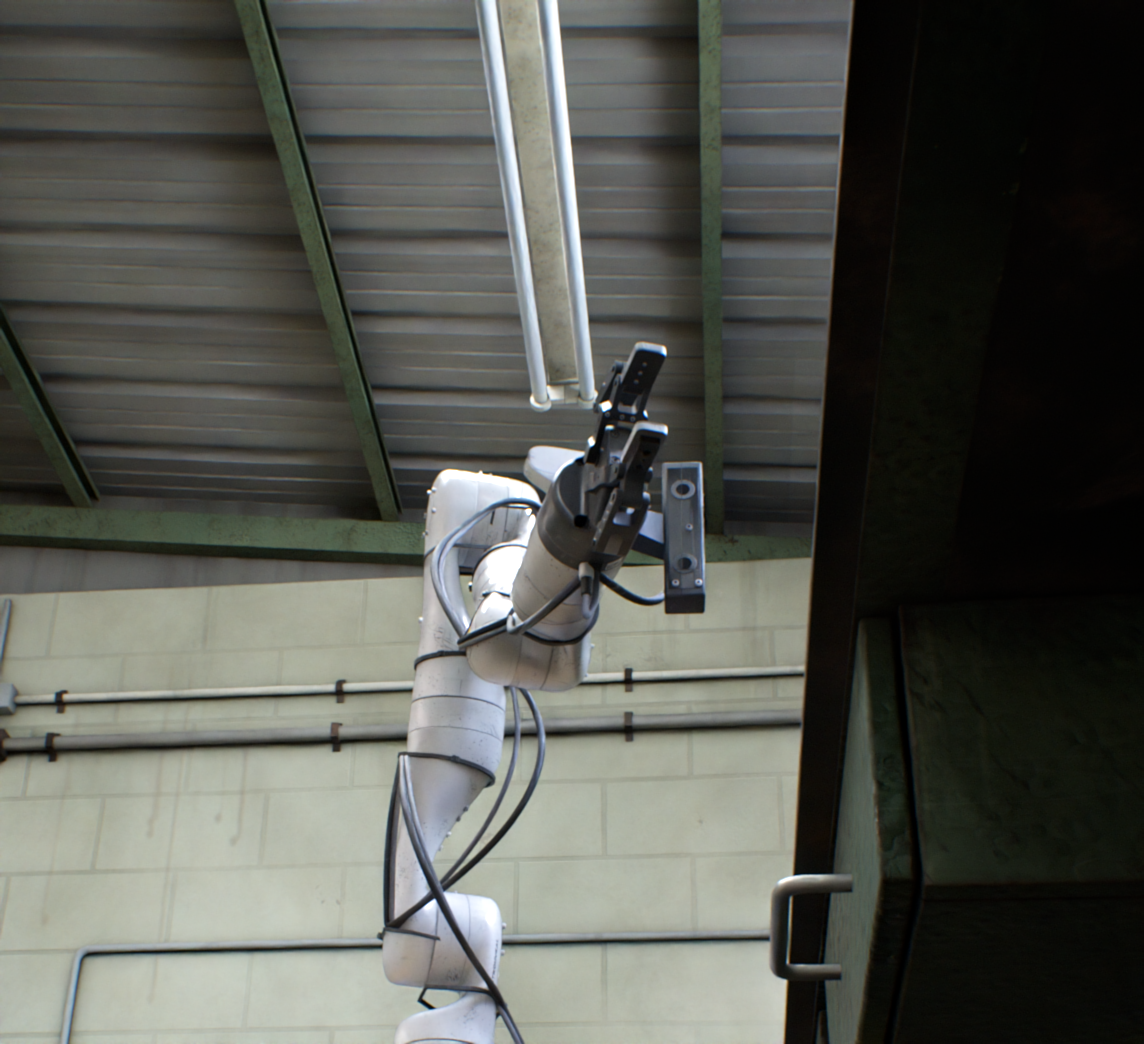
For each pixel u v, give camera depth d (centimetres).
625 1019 391.2
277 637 450.1
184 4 350.4
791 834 407.3
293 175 373.1
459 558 177.2
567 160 281.6
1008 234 64.9
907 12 57.6
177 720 442.0
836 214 64.8
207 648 451.0
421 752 169.9
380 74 357.7
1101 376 71.8
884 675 83.5
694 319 409.1
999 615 83.9
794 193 369.2
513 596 143.9
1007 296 68.1
